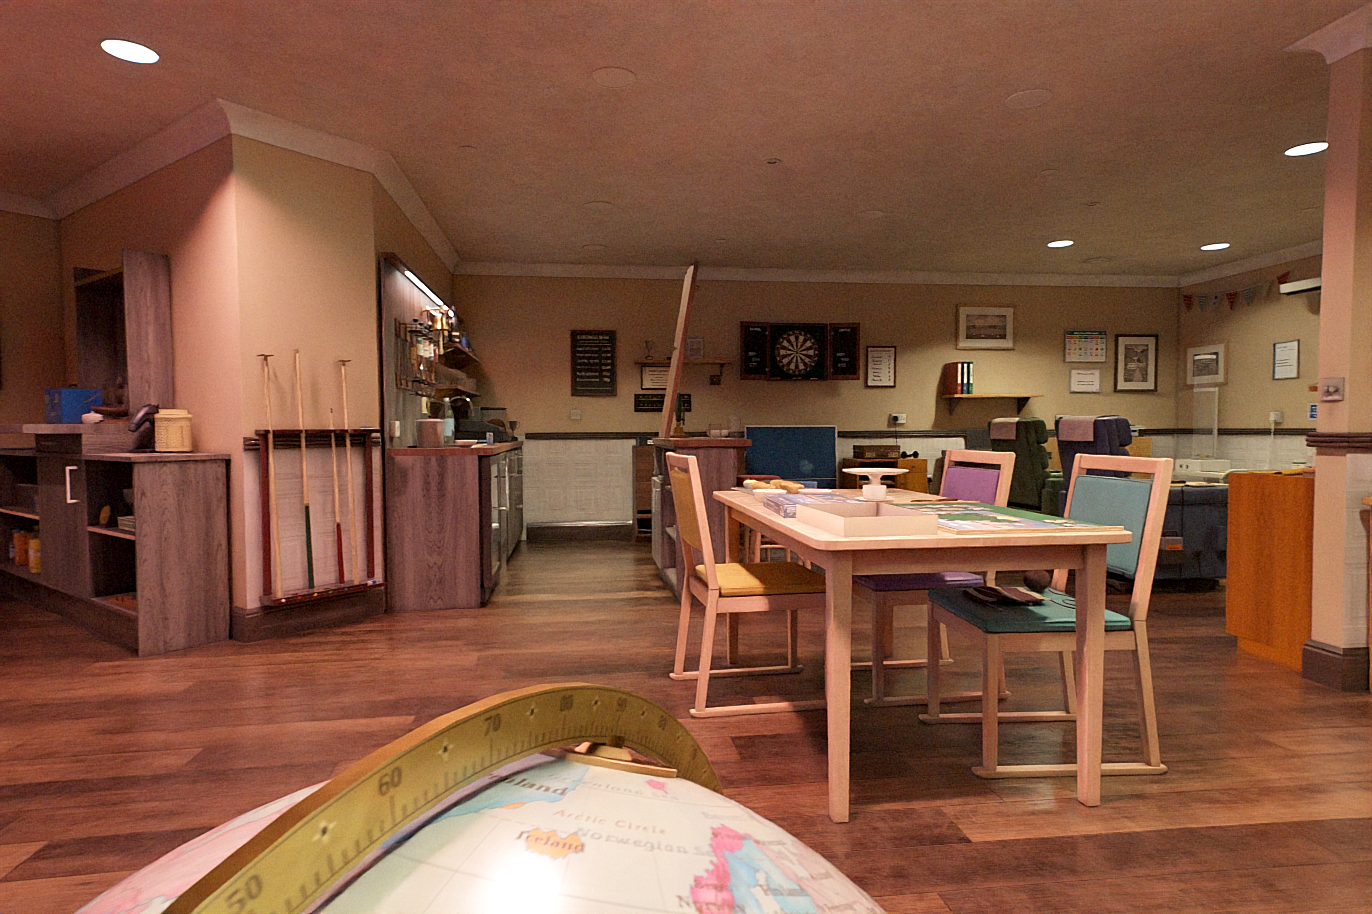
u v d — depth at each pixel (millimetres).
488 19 2823
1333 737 2554
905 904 1657
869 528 1939
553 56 3099
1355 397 2978
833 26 2883
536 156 4221
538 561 5922
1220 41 3049
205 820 2039
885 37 2968
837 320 7391
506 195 4919
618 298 7109
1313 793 2168
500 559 4953
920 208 5269
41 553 4315
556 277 7028
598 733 301
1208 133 3995
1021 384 7663
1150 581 2249
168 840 1944
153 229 4239
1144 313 7805
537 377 7040
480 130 3856
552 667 3291
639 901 203
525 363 7021
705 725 2641
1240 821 2012
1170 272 7583
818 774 2268
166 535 3564
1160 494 2241
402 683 3102
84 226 4879
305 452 3860
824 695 2931
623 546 6649
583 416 7108
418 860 208
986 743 2241
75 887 1756
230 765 2367
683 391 7222
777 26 2879
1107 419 4732
